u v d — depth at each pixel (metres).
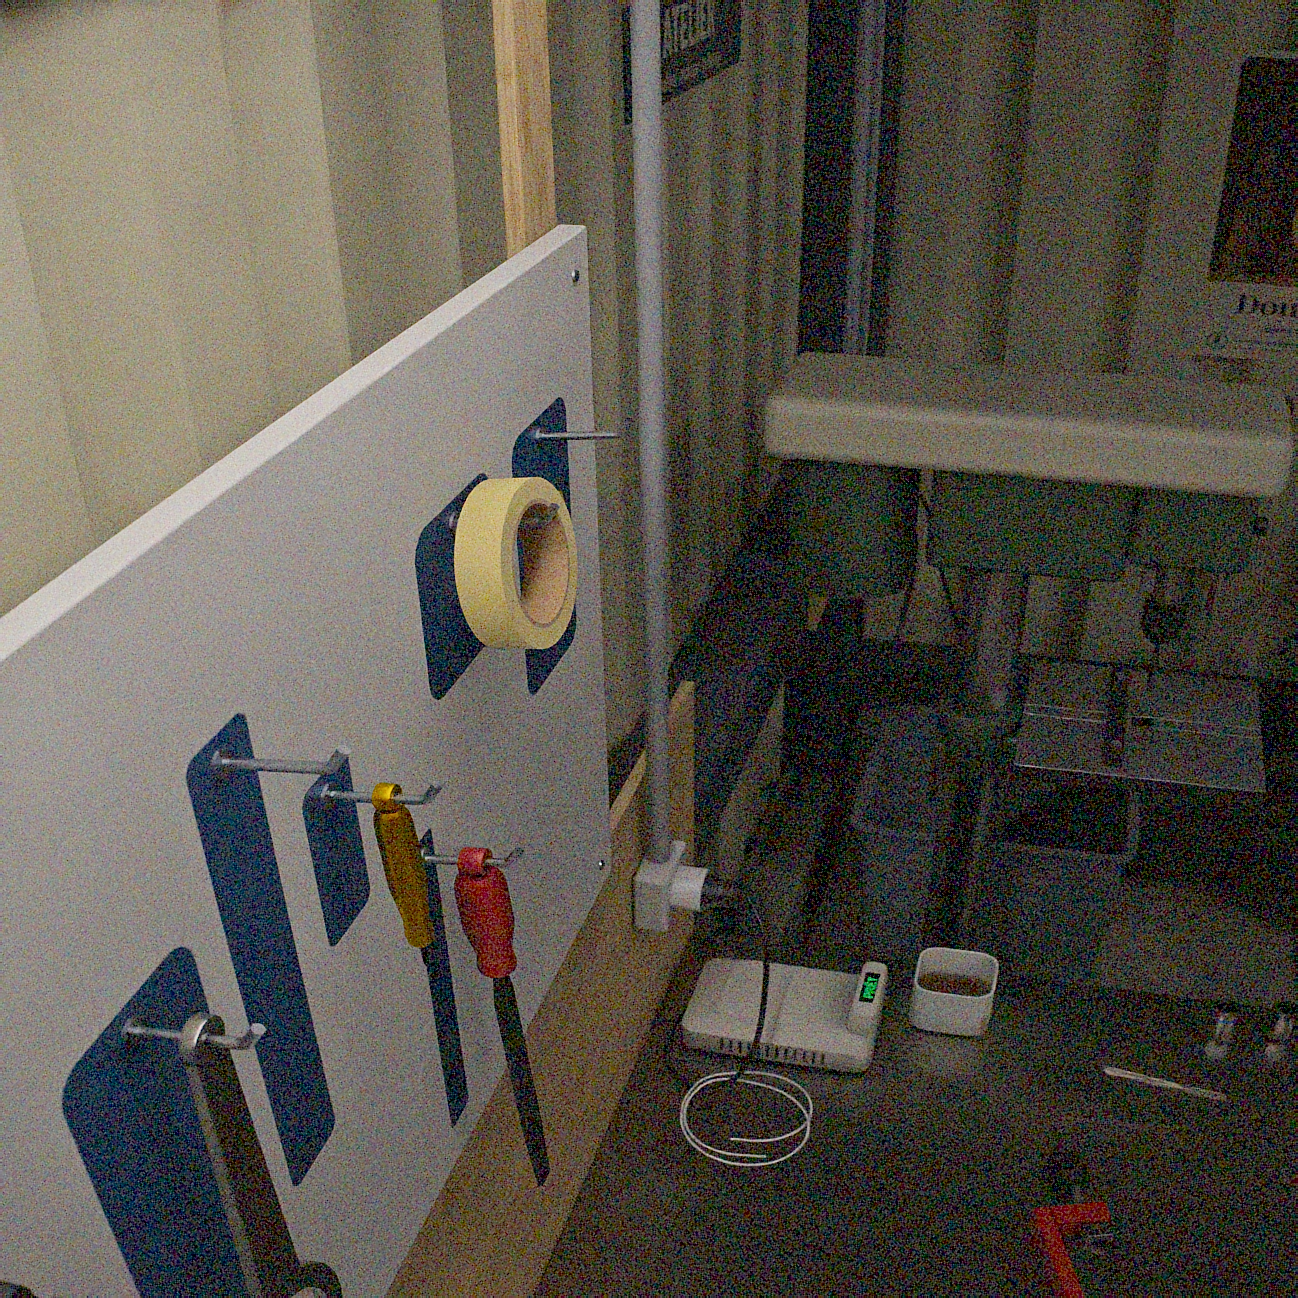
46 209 0.784
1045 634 3.146
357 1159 0.867
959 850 2.138
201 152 0.840
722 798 1.967
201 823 0.646
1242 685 2.068
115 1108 0.609
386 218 1.075
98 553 0.572
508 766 1.024
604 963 1.442
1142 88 2.502
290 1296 0.698
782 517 2.528
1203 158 2.508
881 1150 1.532
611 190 1.555
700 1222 1.454
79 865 0.564
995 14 2.490
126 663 0.575
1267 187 2.509
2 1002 0.528
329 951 0.791
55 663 0.532
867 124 2.017
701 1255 1.419
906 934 2.866
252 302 0.921
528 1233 1.327
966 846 2.132
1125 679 2.064
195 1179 0.682
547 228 0.995
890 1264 1.406
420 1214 0.985
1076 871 2.677
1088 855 2.640
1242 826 3.117
